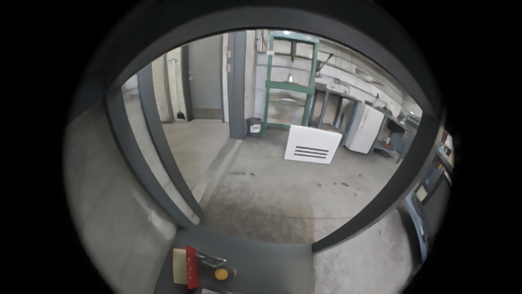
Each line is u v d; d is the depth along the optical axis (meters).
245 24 0.052
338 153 1.477
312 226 0.656
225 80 1.701
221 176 1.017
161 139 0.319
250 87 1.555
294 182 1.001
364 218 0.176
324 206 0.784
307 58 1.326
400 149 1.679
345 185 0.961
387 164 1.322
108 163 0.122
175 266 0.248
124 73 0.055
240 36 0.796
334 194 0.877
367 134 1.294
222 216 0.706
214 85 1.903
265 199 0.847
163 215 0.341
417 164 0.058
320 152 1.174
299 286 0.240
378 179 1.007
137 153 0.187
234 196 0.853
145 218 0.244
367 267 0.290
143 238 0.208
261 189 0.926
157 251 0.254
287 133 1.895
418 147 0.056
